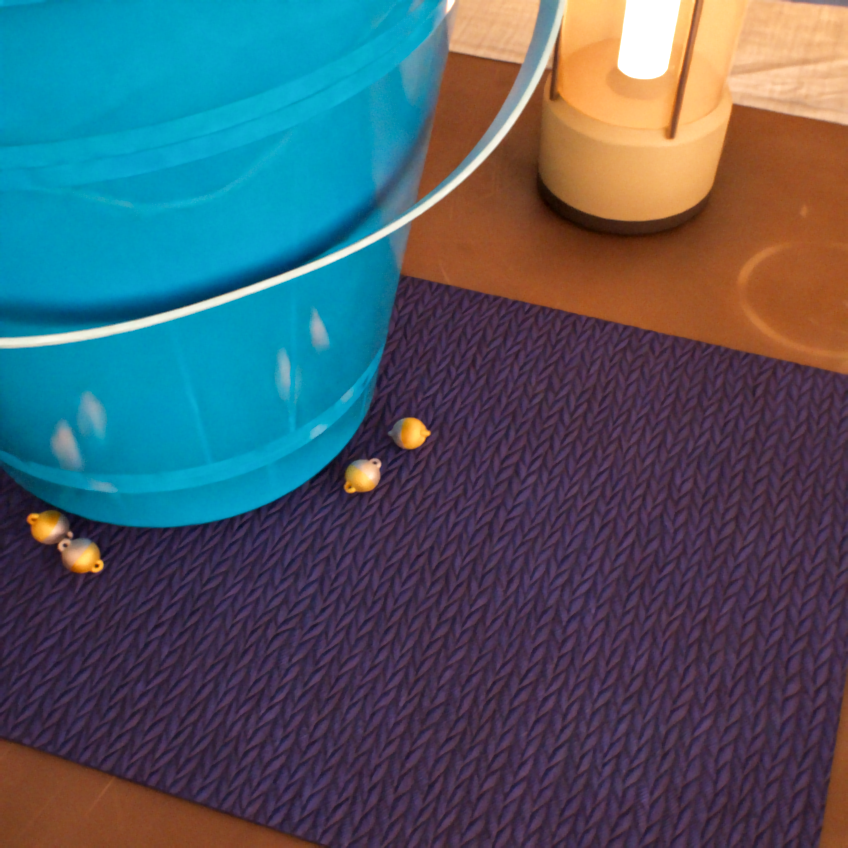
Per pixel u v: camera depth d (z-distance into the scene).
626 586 0.390
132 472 0.358
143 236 0.259
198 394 0.324
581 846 0.335
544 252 0.498
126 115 0.226
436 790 0.346
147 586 0.391
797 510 0.409
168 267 0.271
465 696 0.365
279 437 0.367
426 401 0.442
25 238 0.252
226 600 0.388
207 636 0.379
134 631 0.380
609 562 0.396
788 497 0.412
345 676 0.370
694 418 0.436
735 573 0.392
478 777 0.348
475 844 0.335
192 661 0.373
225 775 0.349
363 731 0.358
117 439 0.338
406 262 0.495
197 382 0.318
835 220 0.510
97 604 0.387
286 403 0.351
